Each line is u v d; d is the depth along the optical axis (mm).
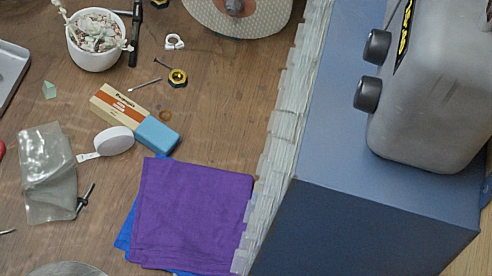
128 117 1170
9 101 1175
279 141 948
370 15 781
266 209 849
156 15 1289
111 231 1114
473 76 579
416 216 693
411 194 698
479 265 672
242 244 1121
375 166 705
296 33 1314
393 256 762
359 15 779
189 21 1293
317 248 783
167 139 1165
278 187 846
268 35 1183
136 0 1281
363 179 698
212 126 1212
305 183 690
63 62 1224
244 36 1195
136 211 1126
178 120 1208
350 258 785
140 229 1112
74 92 1204
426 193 701
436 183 707
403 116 632
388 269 786
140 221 1118
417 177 707
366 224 724
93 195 1134
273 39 1302
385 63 680
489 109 600
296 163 700
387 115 643
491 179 690
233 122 1221
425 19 594
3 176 1127
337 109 726
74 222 1111
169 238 1107
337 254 784
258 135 1217
